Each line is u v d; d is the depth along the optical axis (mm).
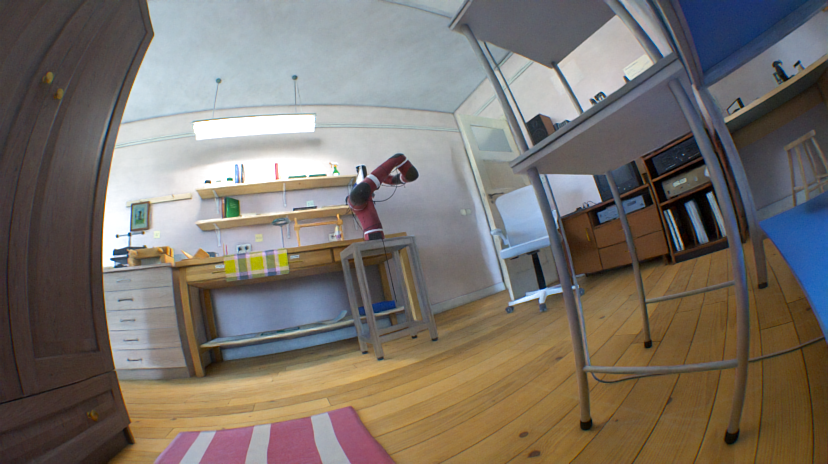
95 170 549
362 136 3346
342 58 2579
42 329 210
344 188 3043
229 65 2140
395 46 2584
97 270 527
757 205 857
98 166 570
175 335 1400
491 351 1207
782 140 568
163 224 2097
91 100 465
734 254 190
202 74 2085
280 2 1701
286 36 2079
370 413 807
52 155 308
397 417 746
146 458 354
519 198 2346
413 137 3667
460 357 1250
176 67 1838
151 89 1897
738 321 173
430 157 3676
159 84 1903
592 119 375
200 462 425
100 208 581
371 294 2805
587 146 472
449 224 3467
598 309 1226
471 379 935
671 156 1277
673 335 568
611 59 1831
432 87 3420
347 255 1808
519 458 400
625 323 878
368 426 709
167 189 2197
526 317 1660
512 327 1529
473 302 3168
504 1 564
